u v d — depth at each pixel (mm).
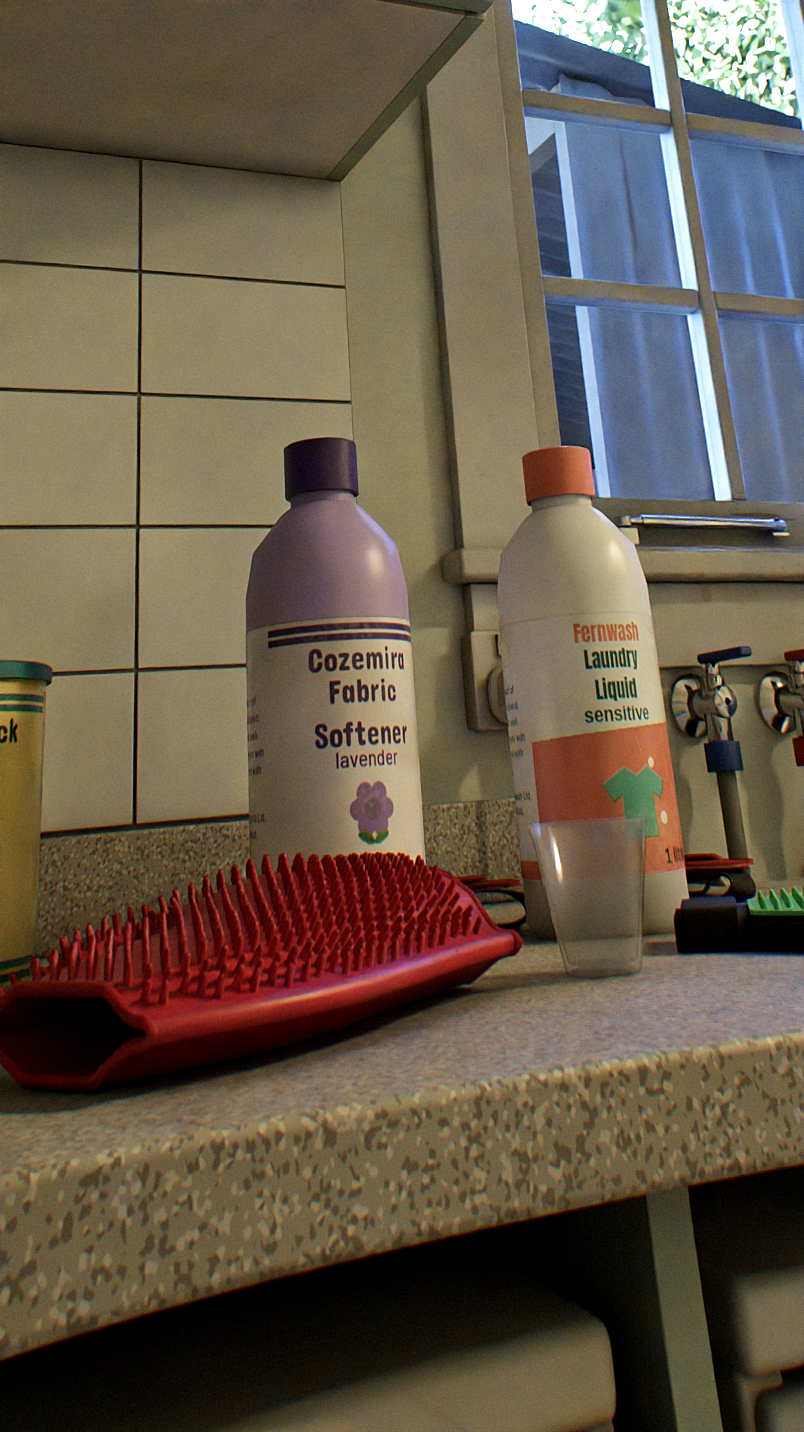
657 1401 475
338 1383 439
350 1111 419
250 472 1165
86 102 1126
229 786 1069
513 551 903
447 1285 508
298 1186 406
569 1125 443
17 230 1158
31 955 781
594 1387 463
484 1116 434
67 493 1097
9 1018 527
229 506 1147
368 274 1287
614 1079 454
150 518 1117
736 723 1277
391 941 580
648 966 674
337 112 1175
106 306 1165
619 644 861
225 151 1230
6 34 1020
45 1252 377
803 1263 513
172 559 1112
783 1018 511
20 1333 370
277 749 778
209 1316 501
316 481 849
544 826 835
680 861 838
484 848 1123
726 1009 538
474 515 1223
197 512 1134
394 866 643
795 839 1260
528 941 819
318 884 586
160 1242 388
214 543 1131
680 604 1280
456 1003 601
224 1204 397
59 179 1189
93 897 995
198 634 1100
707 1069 468
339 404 1221
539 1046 488
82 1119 434
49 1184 382
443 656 1183
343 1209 409
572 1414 458
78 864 998
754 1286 500
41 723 825
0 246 1147
